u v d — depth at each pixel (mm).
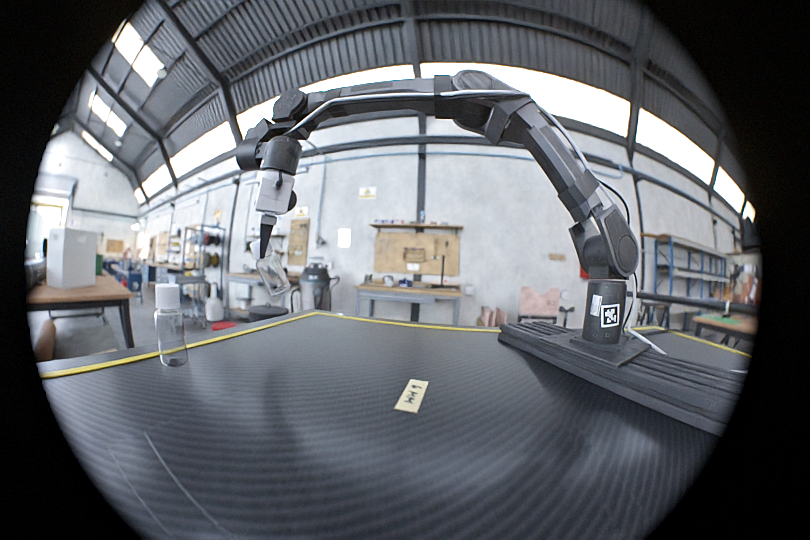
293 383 186
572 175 212
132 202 6643
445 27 2306
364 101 251
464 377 225
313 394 173
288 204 302
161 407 93
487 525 50
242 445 91
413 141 3507
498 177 3263
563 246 3008
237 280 3655
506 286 3242
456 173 3424
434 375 232
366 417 150
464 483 82
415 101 262
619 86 1800
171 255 5540
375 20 2351
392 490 80
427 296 2895
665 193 2234
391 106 282
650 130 1994
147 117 3208
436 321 3488
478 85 213
